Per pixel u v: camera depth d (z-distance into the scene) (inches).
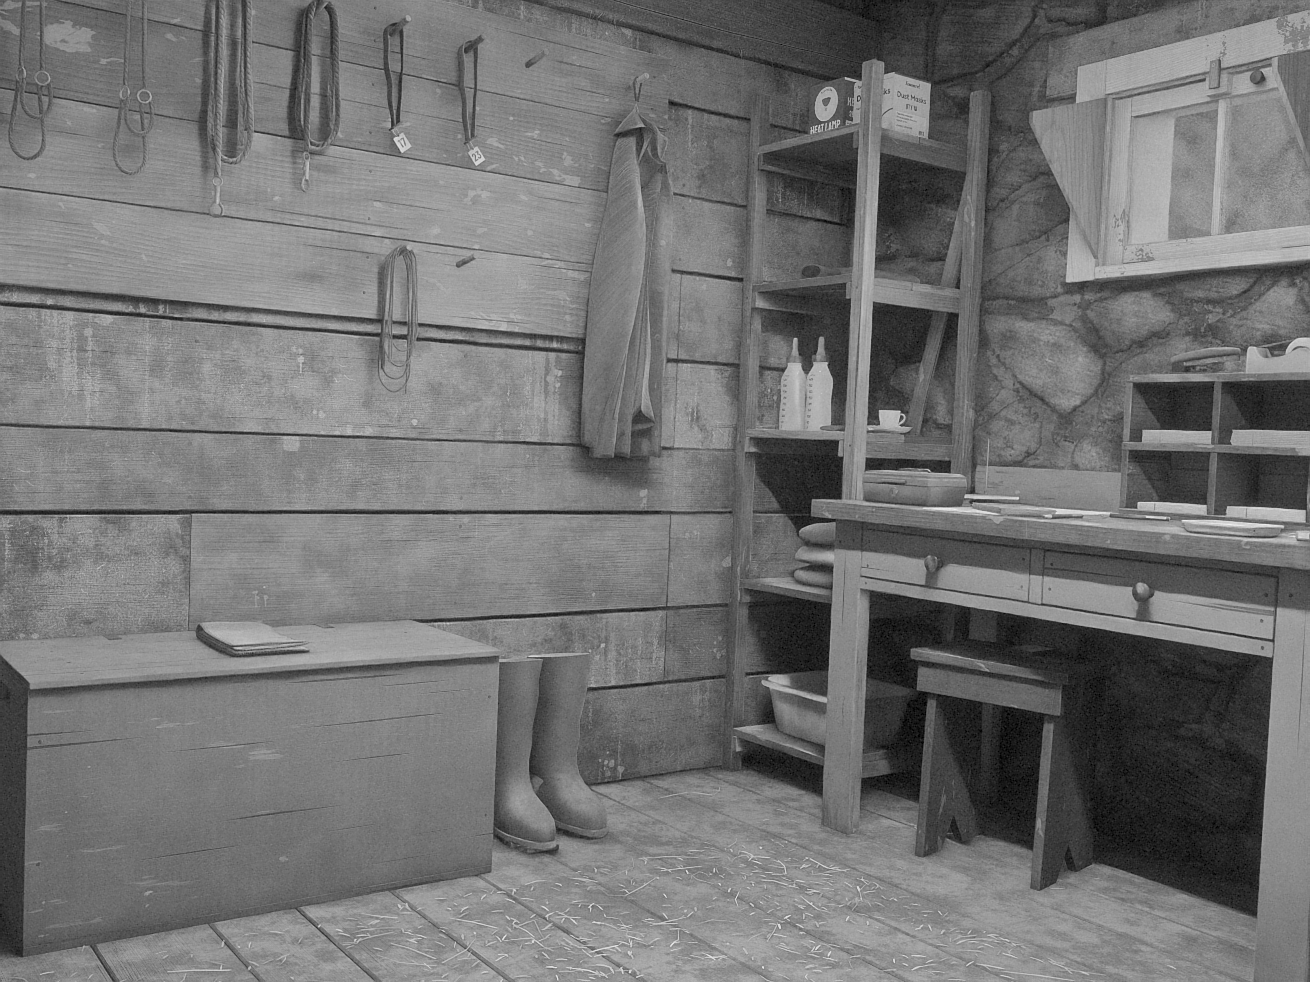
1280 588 83.46
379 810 96.25
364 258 110.41
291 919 90.90
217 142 100.67
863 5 146.65
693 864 106.23
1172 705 113.64
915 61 139.02
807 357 141.57
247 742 90.16
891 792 130.88
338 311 109.36
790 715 132.98
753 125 133.93
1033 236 126.81
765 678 136.10
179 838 87.84
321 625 108.81
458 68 114.40
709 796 126.75
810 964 86.86
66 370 98.23
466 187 115.54
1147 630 91.29
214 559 105.65
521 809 108.79
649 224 121.69
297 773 92.40
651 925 92.30
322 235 108.15
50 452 97.94
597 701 128.33
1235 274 109.14
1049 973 86.94
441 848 99.44
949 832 118.10
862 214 120.85
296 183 106.62
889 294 124.95
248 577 107.36
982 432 131.33
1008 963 88.35
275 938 87.43
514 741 110.85
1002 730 129.23
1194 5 111.98
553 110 120.21
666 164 129.24
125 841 85.80
